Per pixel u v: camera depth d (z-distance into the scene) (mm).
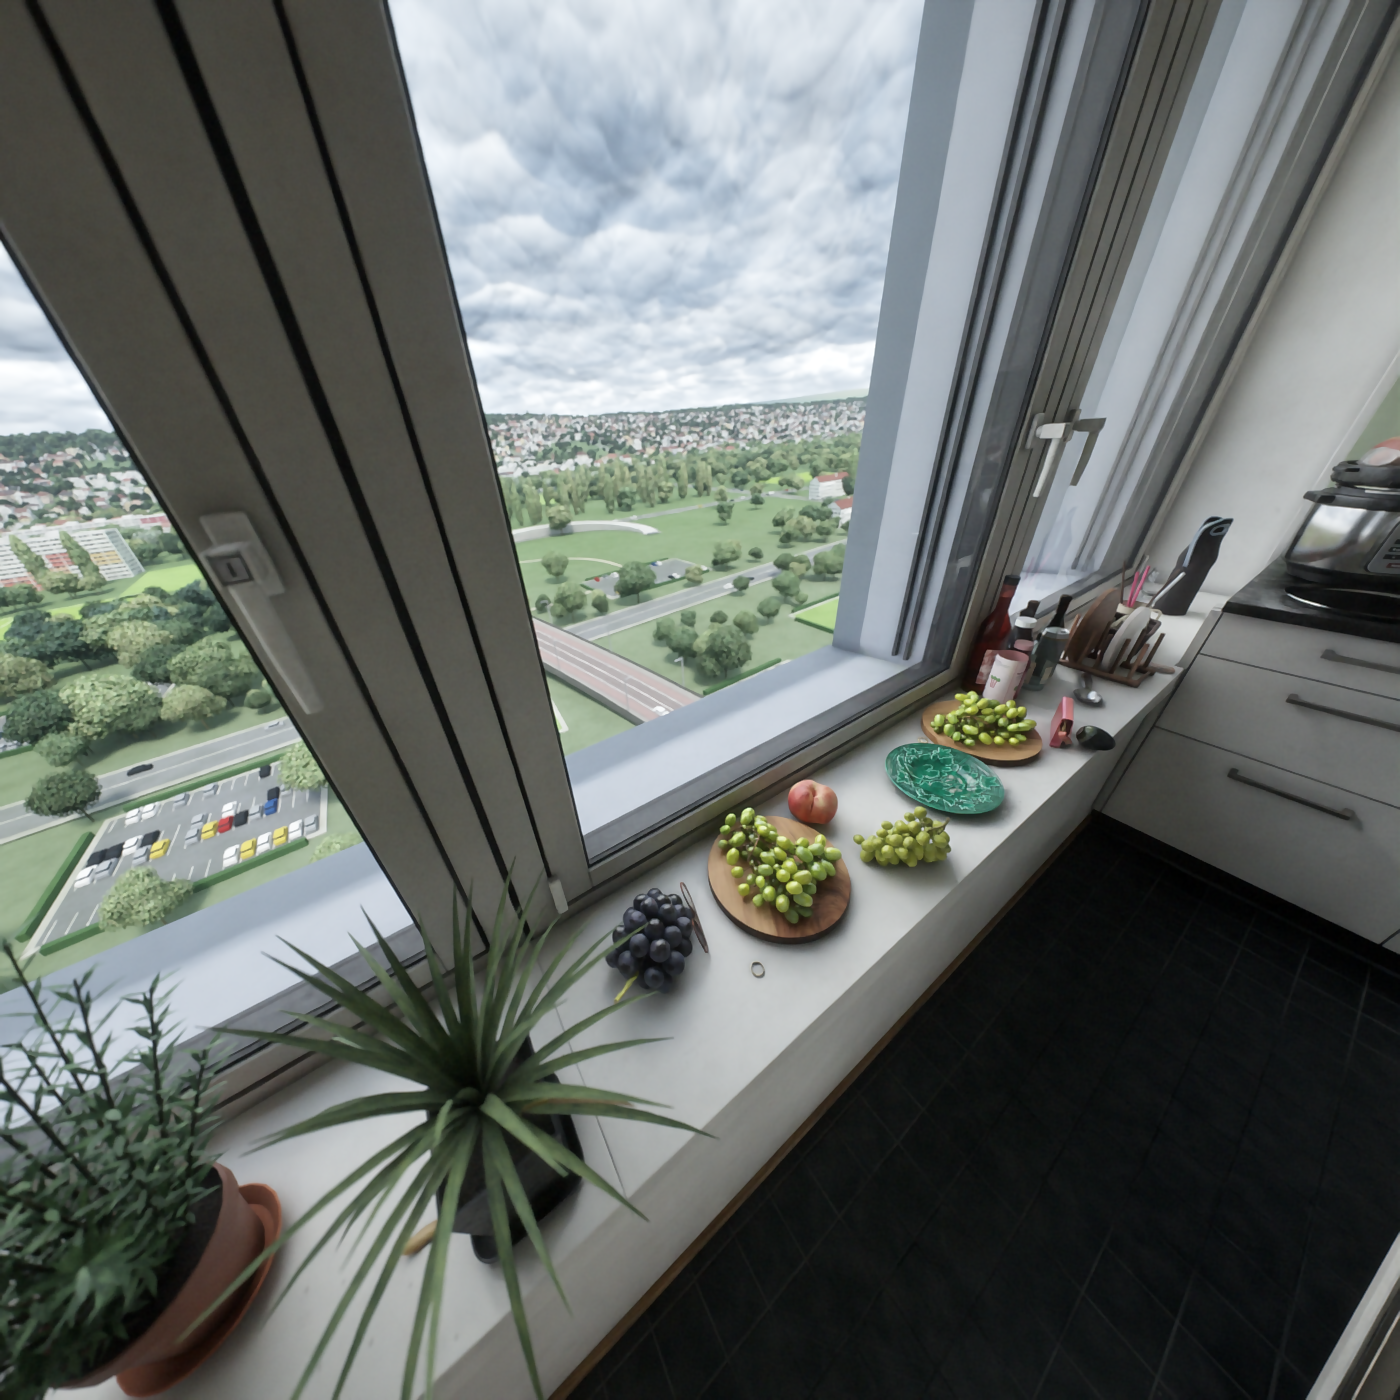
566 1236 455
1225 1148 932
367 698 465
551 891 689
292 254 309
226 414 324
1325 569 1176
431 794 528
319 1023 399
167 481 320
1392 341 1285
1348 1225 837
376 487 385
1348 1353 615
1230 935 1289
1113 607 1293
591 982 665
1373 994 1143
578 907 760
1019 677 1120
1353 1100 980
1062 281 810
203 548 343
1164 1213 865
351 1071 591
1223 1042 1082
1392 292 1263
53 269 263
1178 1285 795
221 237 290
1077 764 980
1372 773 1072
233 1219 416
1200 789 1337
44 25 246
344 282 327
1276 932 1287
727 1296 820
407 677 461
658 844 814
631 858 787
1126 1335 757
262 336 316
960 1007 1185
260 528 356
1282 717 1161
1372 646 1018
